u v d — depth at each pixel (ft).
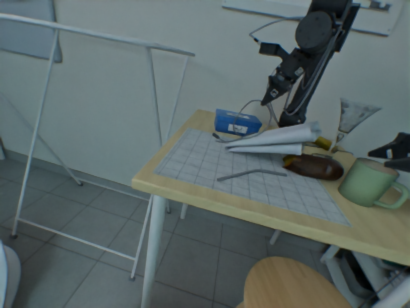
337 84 2.692
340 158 2.298
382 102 2.666
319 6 1.288
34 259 2.929
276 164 1.802
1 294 2.147
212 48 2.846
